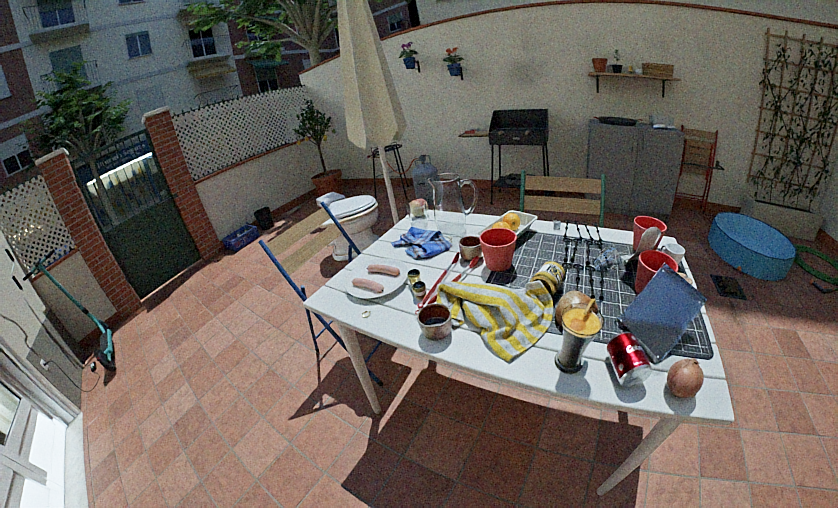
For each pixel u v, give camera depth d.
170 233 2.627
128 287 2.108
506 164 3.127
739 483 0.388
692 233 1.794
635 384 0.378
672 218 2.068
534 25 2.137
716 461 0.506
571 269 0.712
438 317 0.636
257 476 0.860
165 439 0.958
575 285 0.654
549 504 0.660
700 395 0.307
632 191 2.115
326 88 3.826
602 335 0.501
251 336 1.700
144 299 2.383
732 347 0.863
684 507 0.441
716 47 1.258
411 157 3.756
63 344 1.249
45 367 0.842
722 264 1.376
